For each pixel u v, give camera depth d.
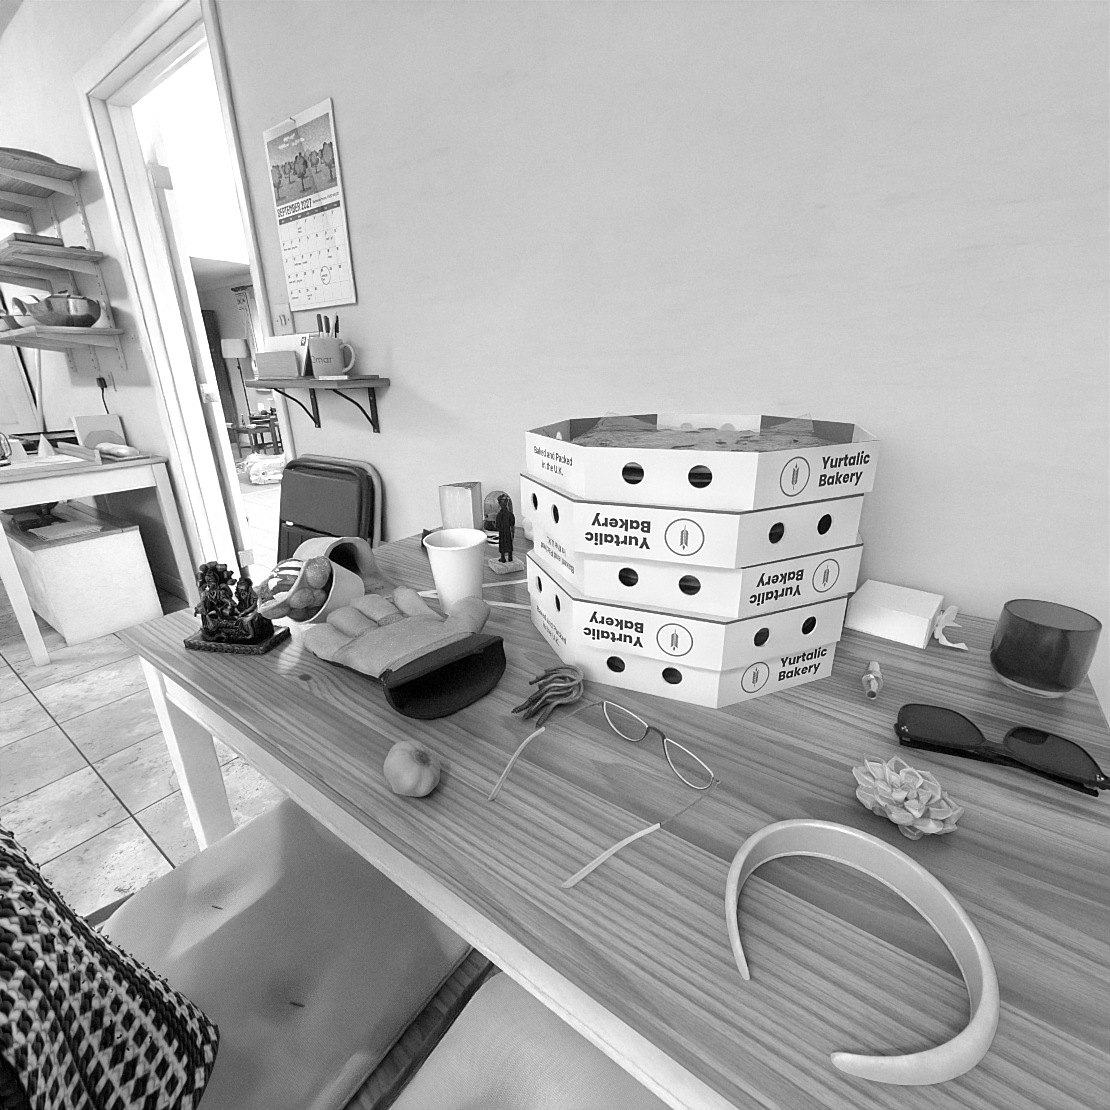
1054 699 0.553
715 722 0.527
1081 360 0.624
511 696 0.575
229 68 1.365
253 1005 0.526
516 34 0.907
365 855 0.493
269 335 1.570
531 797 0.439
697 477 0.522
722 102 0.761
